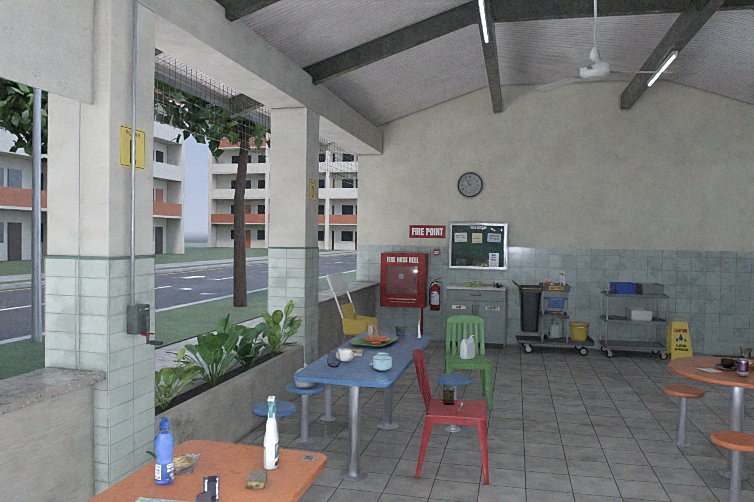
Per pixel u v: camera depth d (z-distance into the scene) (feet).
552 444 15.197
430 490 12.353
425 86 26.378
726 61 22.991
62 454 9.460
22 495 8.653
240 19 15.520
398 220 30.503
